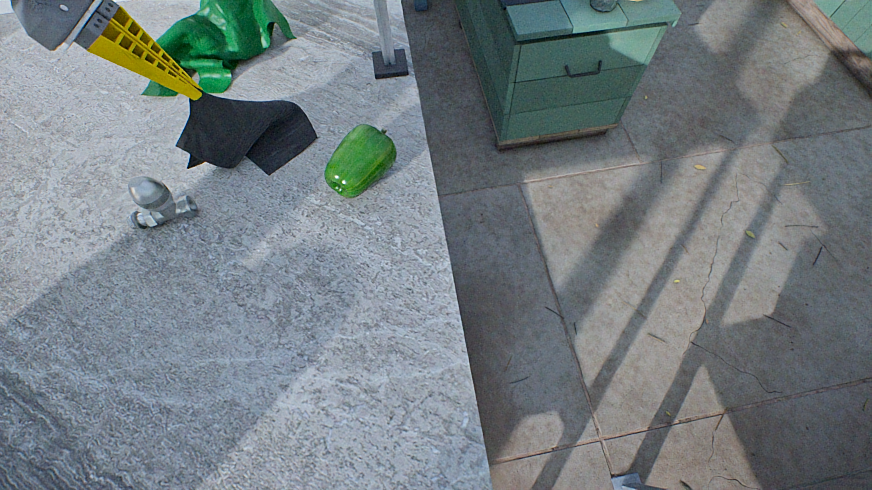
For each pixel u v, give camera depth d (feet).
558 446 3.879
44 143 2.104
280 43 2.454
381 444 1.460
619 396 4.073
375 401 1.526
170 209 1.799
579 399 4.062
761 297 4.543
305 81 2.305
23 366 1.589
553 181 5.275
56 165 2.039
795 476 3.750
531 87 4.475
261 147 2.079
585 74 4.313
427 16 6.828
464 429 1.481
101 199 1.945
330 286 1.737
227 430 1.482
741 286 4.603
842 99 5.920
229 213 1.906
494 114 5.219
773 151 5.487
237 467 1.428
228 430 1.482
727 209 5.071
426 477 1.412
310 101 2.233
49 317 1.679
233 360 1.597
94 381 1.563
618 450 3.853
